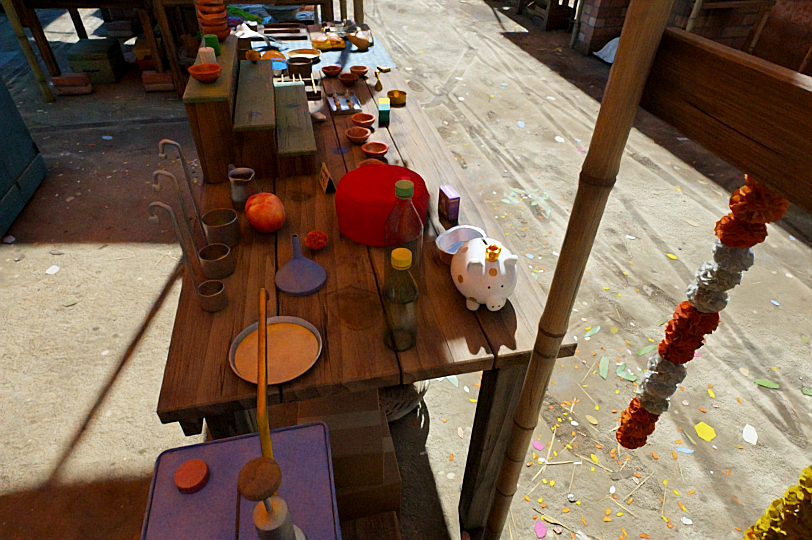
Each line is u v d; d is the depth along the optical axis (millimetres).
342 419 1253
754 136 415
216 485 669
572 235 629
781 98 389
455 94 4181
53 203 2698
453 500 1472
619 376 1852
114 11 5226
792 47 4840
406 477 1524
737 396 1797
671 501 1489
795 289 2271
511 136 3533
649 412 653
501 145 3412
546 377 798
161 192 2817
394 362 823
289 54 2120
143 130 3462
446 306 933
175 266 2301
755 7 3925
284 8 4646
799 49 4780
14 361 1849
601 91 4305
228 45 1462
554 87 4367
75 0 3594
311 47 2267
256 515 536
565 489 1507
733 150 436
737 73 424
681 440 1651
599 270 2347
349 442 1204
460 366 833
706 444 1641
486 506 1336
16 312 2047
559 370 1867
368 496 1295
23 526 1398
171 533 621
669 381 609
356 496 1280
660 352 604
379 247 1076
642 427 684
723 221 495
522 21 6283
